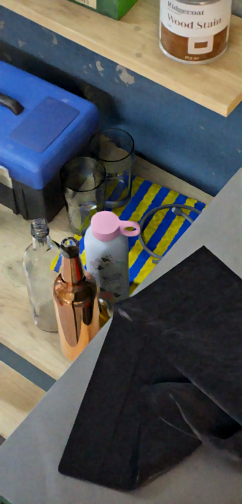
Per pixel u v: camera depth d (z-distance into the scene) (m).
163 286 1.171
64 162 1.655
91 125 1.684
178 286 1.171
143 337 1.126
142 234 1.711
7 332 1.592
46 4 1.412
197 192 1.776
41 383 1.671
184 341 1.107
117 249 1.472
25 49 1.843
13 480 1.022
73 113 1.658
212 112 1.610
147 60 1.332
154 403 1.058
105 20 1.387
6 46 1.879
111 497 1.009
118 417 1.062
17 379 2.248
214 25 1.272
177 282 1.174
